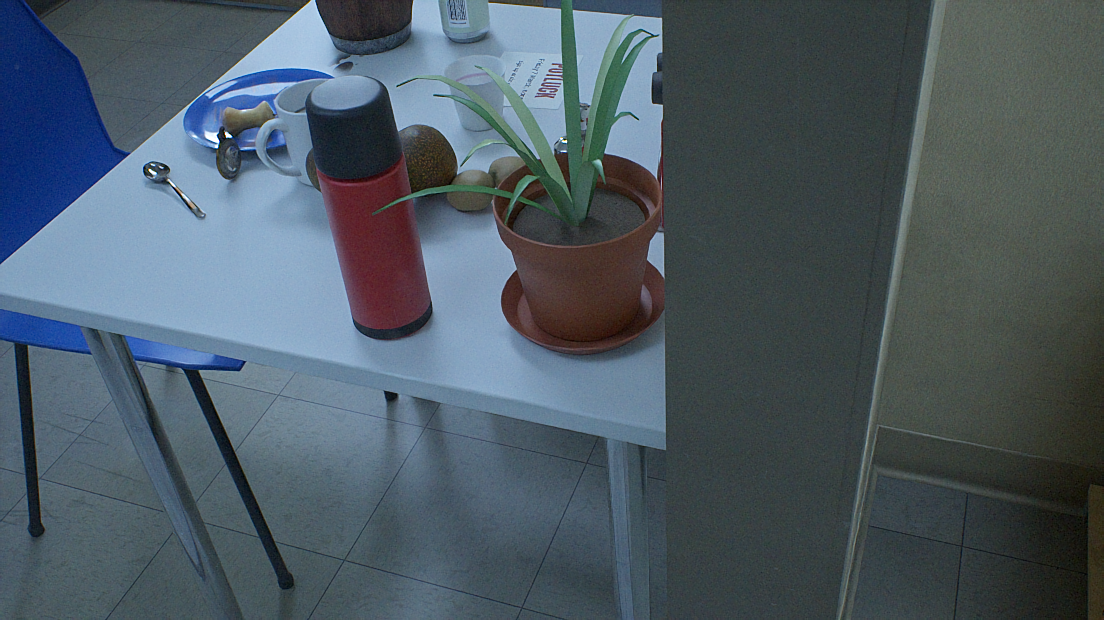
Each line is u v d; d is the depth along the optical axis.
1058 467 1.699
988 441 1.719
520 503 1.832
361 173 0.914
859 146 0.580
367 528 1.814
